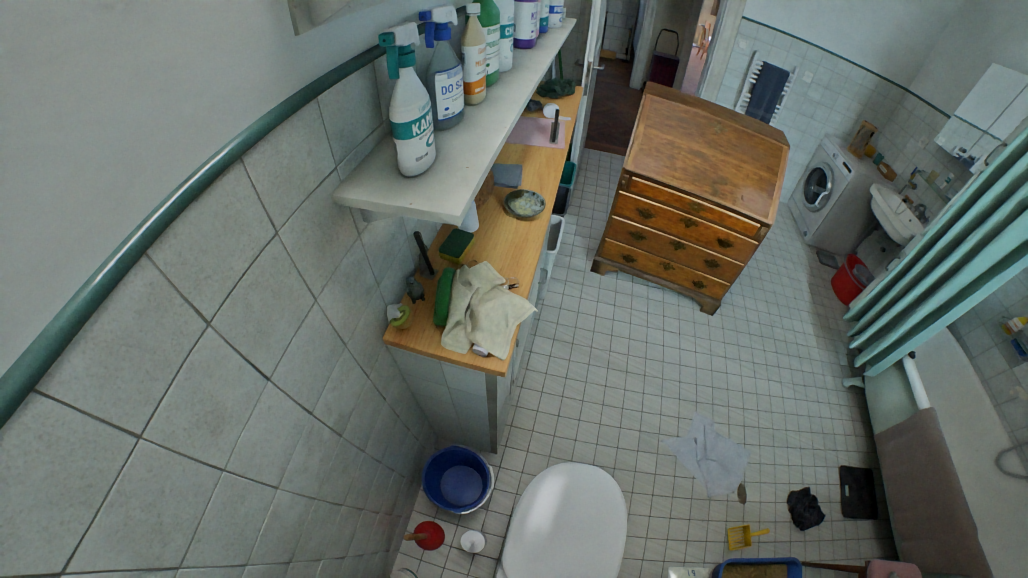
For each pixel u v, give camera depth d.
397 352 0.850
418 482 1.325
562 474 1.046
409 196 0.504
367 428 0.794
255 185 0.356
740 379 1.727
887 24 1.413
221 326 0.339
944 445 0.802
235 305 0.359
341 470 0.680
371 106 0.552
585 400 1.676
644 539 1.230
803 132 2.318
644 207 1.718
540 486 1.020
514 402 1.664
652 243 1.852
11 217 0.114
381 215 0.602
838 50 1.719
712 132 1.473
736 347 1.862
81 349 0.169
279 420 0.465
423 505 1.326
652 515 1.299
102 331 0.188
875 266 2.026
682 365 1.798
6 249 0.113
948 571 0.590
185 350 0.286
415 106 0.456
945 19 1.187
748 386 1.696
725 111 1.522
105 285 0.187
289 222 0.434
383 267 0.750
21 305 0.125
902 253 1.480
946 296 0.868
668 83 3.874
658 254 1.895
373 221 0.620
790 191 2.769
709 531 1.221
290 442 0.495
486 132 0.631
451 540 1.234
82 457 0.163
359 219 0.615
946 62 1.265
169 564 0.235
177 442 0.271
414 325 0.828
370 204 0.503
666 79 3.843
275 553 0.439
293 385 0.497
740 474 1.381
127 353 0.214
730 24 1.936
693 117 1.493
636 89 4.354
